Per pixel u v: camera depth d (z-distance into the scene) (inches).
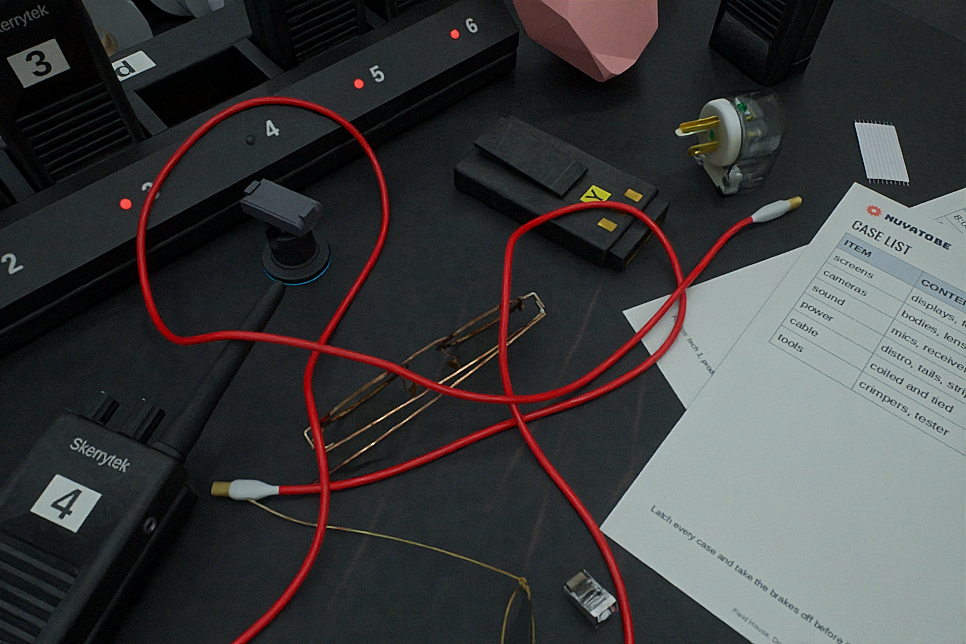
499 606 12.56
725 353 15.37
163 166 15.71
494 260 16.74
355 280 16.40
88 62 14.15
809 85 20.19
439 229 17.24
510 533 13.26
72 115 14.73
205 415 12.72
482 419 14.52
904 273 16.55
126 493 11.73
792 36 18.86
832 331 15.67
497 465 13.98
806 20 18.67
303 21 16.86
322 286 16.30
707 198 17.84
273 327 15.69
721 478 13.82
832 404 14.70
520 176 17.26
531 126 18.21
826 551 13.07
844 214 17.52
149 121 16.21
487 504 13.56
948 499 13.62
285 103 16.71
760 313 15.92
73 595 10.98
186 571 12.86
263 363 15.20
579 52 18.71
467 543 13.16
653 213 16.85
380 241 16.82
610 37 18.32
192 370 15.09
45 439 12.22
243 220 17.36
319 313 15.90
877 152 18.66
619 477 13.86
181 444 12.35
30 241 14.65
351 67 17.51
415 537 13.21
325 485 12.80
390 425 14.43
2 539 11.55
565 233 16.51
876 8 22.19
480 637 12.29
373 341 15.51
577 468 13.96
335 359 15.26
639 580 12.82
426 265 16.64
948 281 16.43
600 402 14.74
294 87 16.94
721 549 13.08
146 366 15.14
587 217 16.56
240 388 14.87
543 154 17.32
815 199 17.84
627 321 15.83
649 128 19.20
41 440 12.22
